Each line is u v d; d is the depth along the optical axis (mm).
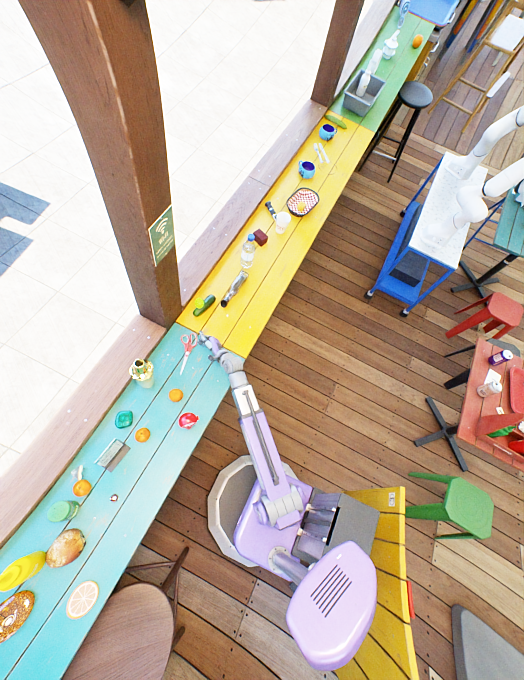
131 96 727
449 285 3369
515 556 2437
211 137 3661
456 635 2171
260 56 4398
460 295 3339
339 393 2698
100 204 3058
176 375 1567
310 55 4594
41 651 1166
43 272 2698
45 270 2707
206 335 1571
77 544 1217
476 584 2321
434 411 2731
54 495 1303
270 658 1986
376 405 2710
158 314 1510
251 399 1393
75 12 627
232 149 3641
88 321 2595
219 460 2344
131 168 840
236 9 4628
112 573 1239
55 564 1194
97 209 3030
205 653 1947
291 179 2229
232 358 1448
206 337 1557
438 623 2199
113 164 858
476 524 2021
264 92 4138
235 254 1907
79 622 1189
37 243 2793
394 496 1395
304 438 2505
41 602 1196
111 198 976
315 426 2556
